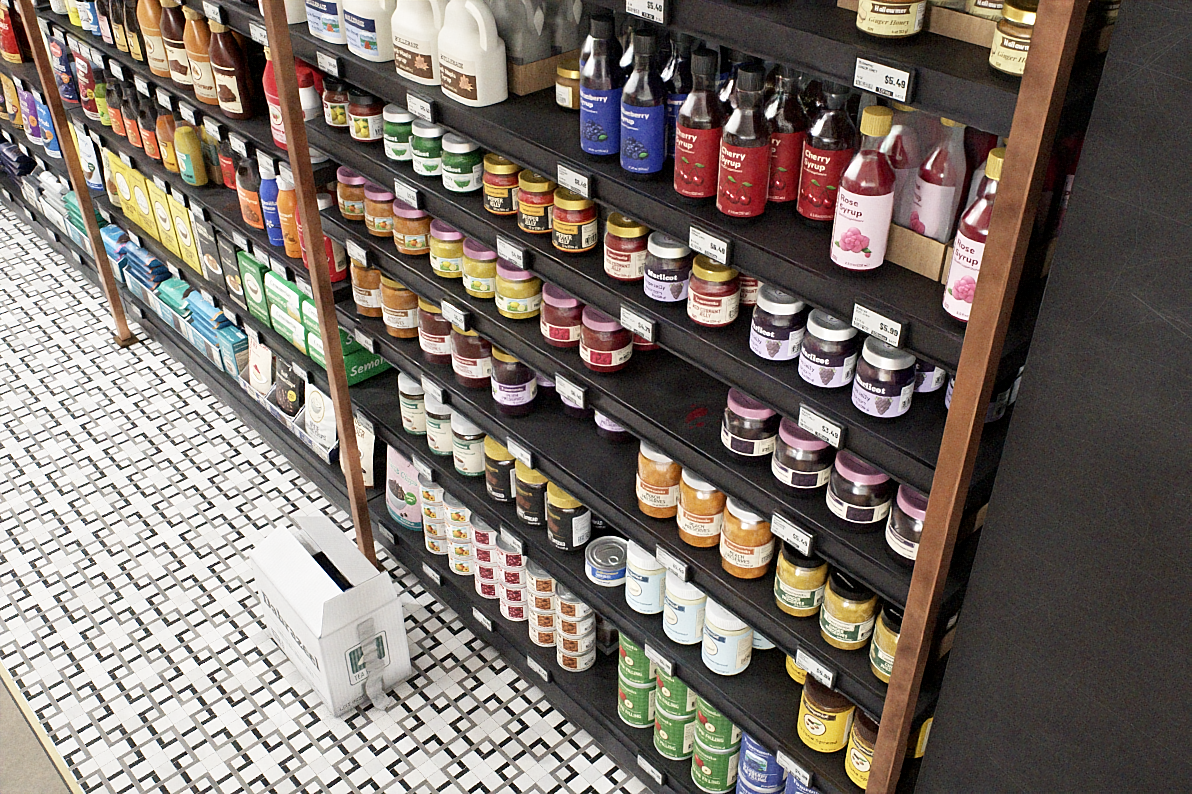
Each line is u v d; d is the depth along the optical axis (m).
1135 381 0.995
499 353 1.895
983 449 1.266
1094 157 0.941
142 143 2.813
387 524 2.524
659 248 1.473
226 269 2.695
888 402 1.285
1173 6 0.849
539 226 1.666
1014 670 1.244
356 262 2.166
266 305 2.599
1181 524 1.018
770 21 1.157
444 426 2.185
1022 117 0.927
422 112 1.710
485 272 1.845
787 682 1.777
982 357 1.053
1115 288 0.974
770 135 1.299
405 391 2.226
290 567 2.243
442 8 1.672
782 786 1.836
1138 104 0.897
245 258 2.577
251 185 2.401
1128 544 1.068
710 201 1.402
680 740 1.984
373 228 2.046
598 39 1.509
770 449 1.513
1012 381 1.278
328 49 1.867
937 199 1.204
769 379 1.379
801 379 1.379
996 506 1.169
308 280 2.306
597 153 1.488
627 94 1.395
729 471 1.515
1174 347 0.956
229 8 2.075
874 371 1.276
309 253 2.101
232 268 2.661
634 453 1.882
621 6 1.315
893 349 1.273
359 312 2.236
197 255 2.812
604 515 1.807
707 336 1.459
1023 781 1.304
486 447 2.060
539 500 2.023
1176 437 0.988
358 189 2.072
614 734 2.098
